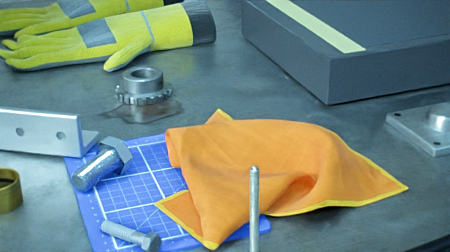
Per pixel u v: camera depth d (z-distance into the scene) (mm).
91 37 900
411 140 694
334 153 613
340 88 752
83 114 755
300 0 906
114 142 630
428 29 805
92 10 975
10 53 874
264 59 883
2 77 845
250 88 808
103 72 854
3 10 1006
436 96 782
